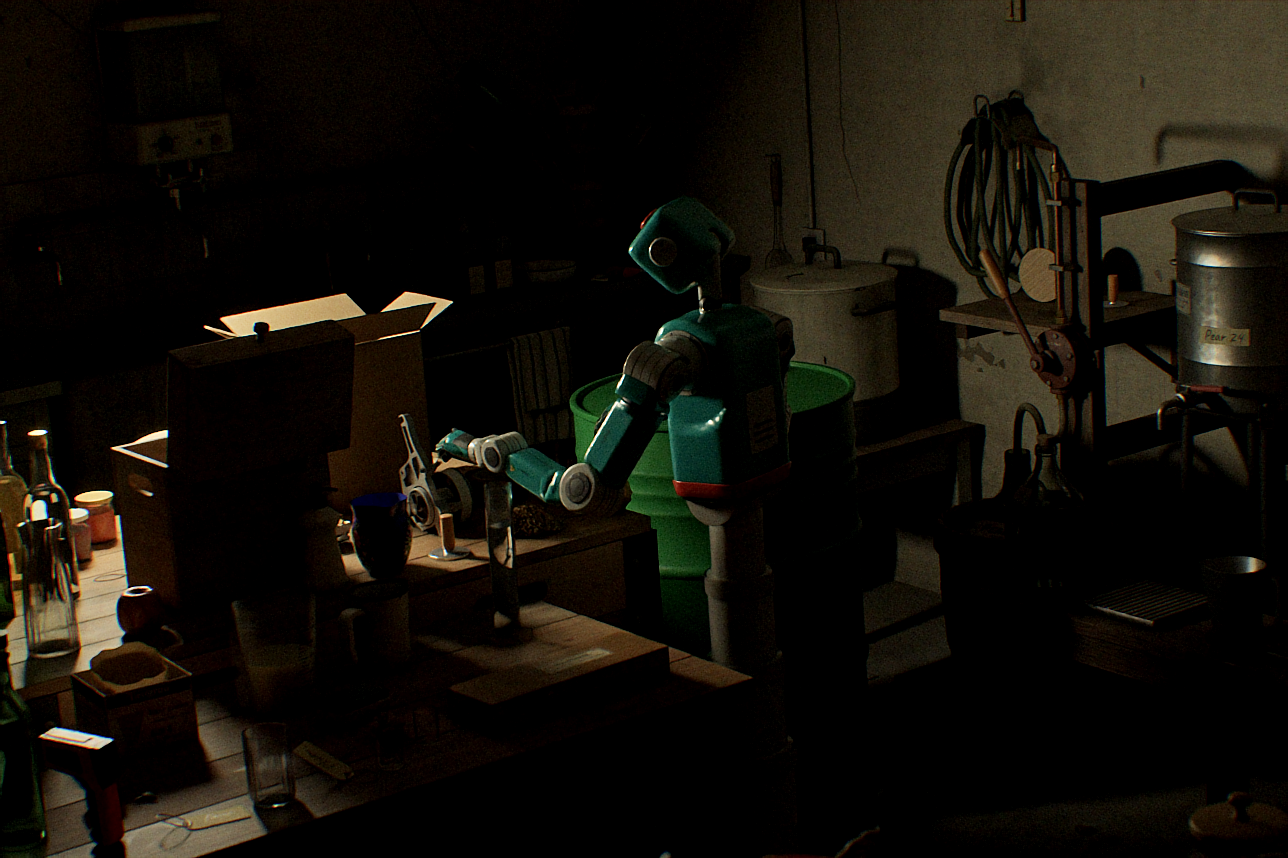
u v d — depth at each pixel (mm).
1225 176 5647
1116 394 6085
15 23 6368
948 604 5828
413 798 3455
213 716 3783
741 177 7075
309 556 4142
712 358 4082
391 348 4619
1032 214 6195
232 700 3848
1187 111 5740
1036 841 5117
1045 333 5437
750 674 4219
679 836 5225
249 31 6761
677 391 4052
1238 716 4973
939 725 5788
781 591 5102
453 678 3880
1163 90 5785
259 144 6826
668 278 4094
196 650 3946
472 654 3986
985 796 5363
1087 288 5398
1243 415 5210
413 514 4464
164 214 6677
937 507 6682
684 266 4079
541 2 7304
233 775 3540
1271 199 5596
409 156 7116
